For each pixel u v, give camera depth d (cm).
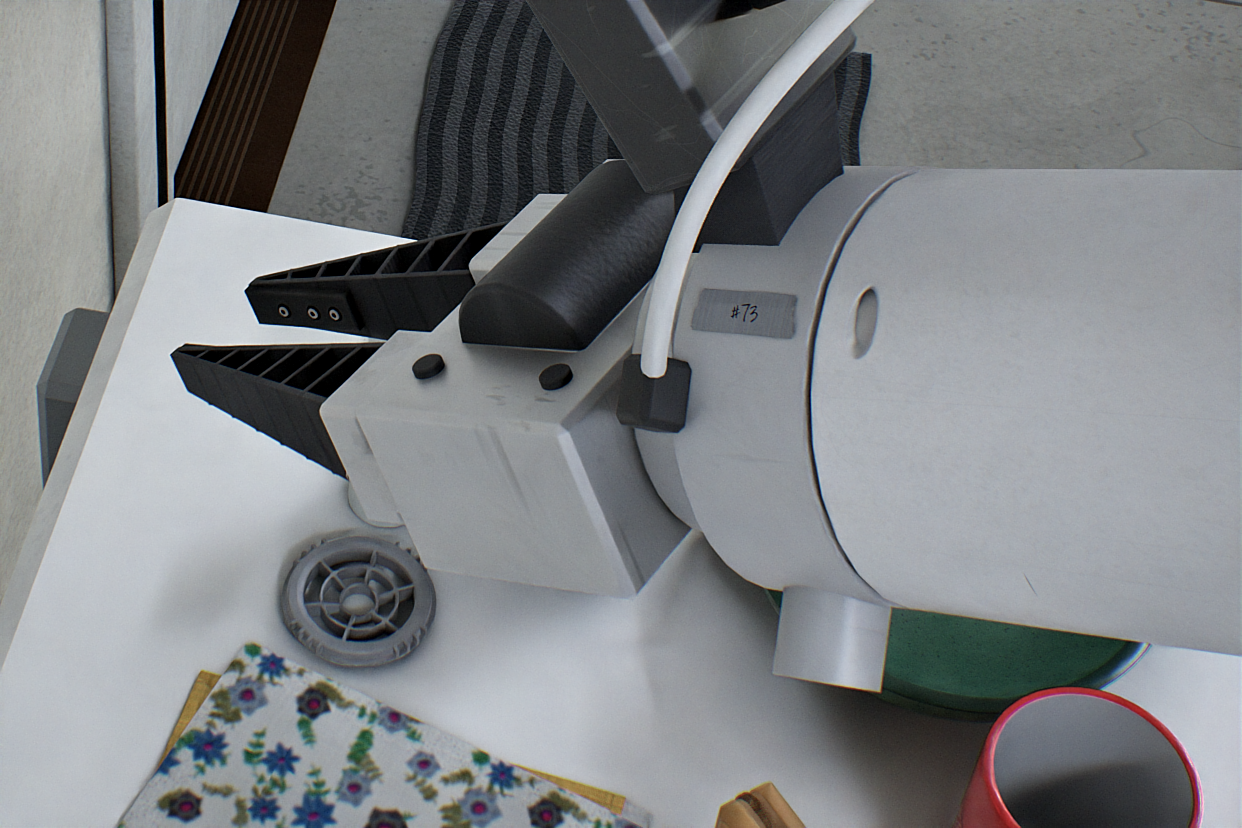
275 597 107.1
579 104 256.6
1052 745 97.3
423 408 45.7
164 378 115.4
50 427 123.6
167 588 107.0
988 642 106.8
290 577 106.7
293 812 99.4
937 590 41.0
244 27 261.4
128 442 112.6
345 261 55.4
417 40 263.0
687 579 109.2
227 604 106.7
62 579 107.0
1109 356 37.4
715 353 42.3
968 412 38.9
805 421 41.0
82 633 105.1
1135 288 37.6
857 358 40.4
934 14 271.6
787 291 41.7
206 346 54.5
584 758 102.4
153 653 104.6
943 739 104.2
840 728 104.3
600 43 41.0
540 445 43.8
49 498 111.2
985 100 262.2
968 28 270.3
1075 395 37.7
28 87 145.3
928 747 103.9
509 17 265.1
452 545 47.1
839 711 104.9
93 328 124.7
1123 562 37.8
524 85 258.2
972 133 258.4
